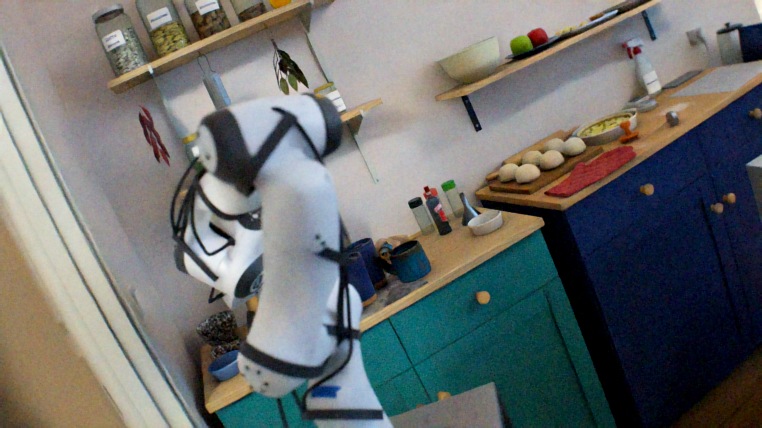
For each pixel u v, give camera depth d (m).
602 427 1.663
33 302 0.254
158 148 1.576
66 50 1.624
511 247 1.555
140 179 1.696
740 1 2.456
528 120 2.096
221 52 1.768
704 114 1.714
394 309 1.440
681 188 1.701
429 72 1.978
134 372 1.180
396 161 1.943
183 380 1.406
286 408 1.371
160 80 1.713
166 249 1.720
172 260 1.725
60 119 1.486
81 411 0.243
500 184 1.909
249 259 1.118
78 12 1.633
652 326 1.682
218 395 1.329
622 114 1.999
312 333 0.864
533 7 2.103
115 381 1.177
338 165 1.884
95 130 1.654
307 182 0.801
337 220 0.854
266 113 0.828
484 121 2.041
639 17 2.259
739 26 2.179
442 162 1.993
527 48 1.920
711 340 1.767
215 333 1.600
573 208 1.576
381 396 1.446
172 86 1.724
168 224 1.722
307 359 0.866
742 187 1.801
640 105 2.056
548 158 1.803
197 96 1.747
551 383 1.611
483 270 1.530
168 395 1.212
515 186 1.813
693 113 1.754
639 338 1.667
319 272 0.845
